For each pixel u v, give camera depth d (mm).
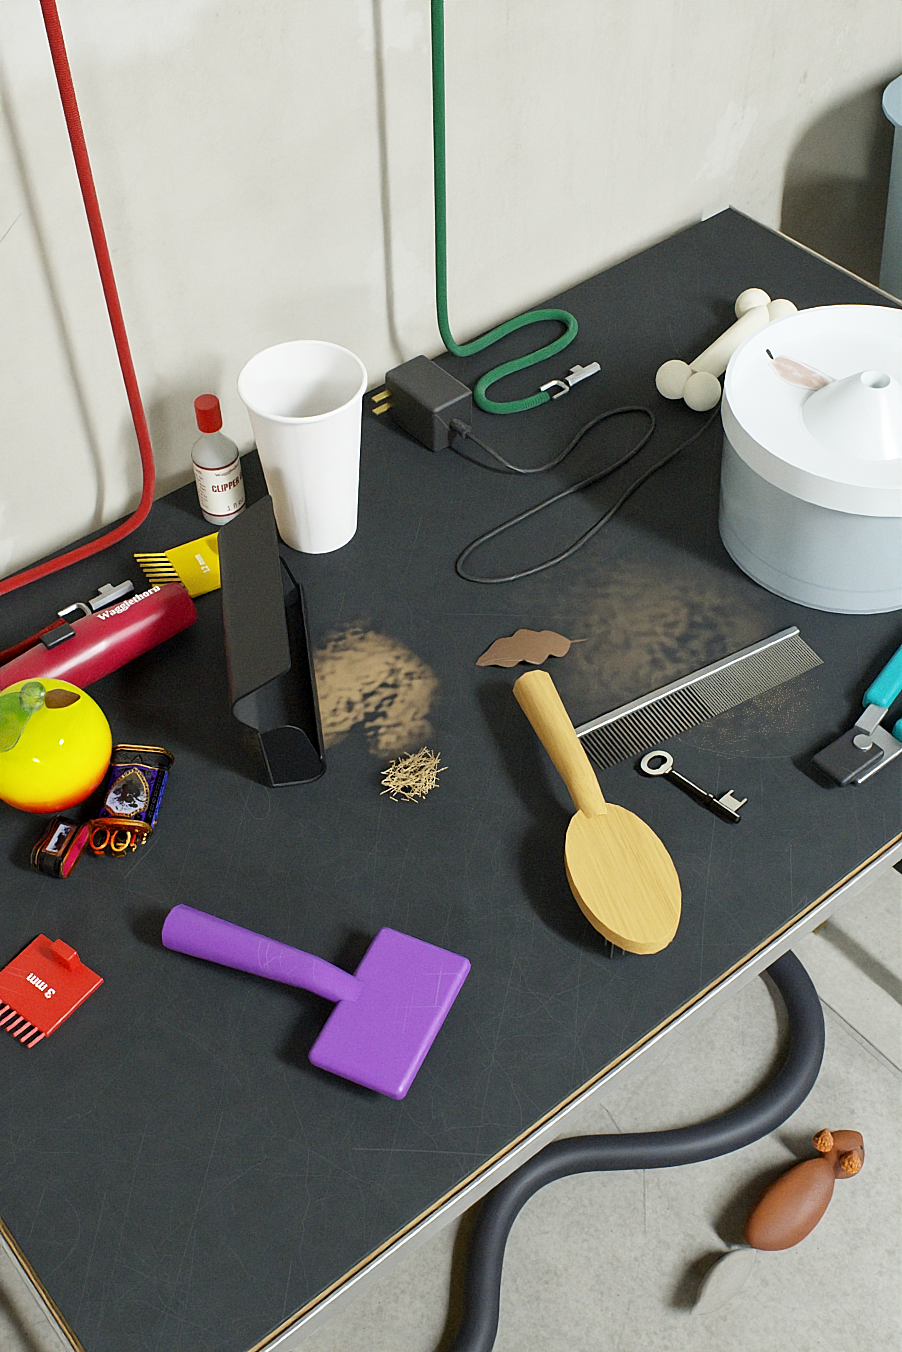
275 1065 875
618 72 1302
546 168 1315
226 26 1032
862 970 1794
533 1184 1601
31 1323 1547
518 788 1002
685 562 1137
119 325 1043
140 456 1211
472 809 992
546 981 908
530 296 1402
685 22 1319
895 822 978
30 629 1105
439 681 1065
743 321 1286
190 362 1187
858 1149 1595
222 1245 808
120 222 1070
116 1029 892
